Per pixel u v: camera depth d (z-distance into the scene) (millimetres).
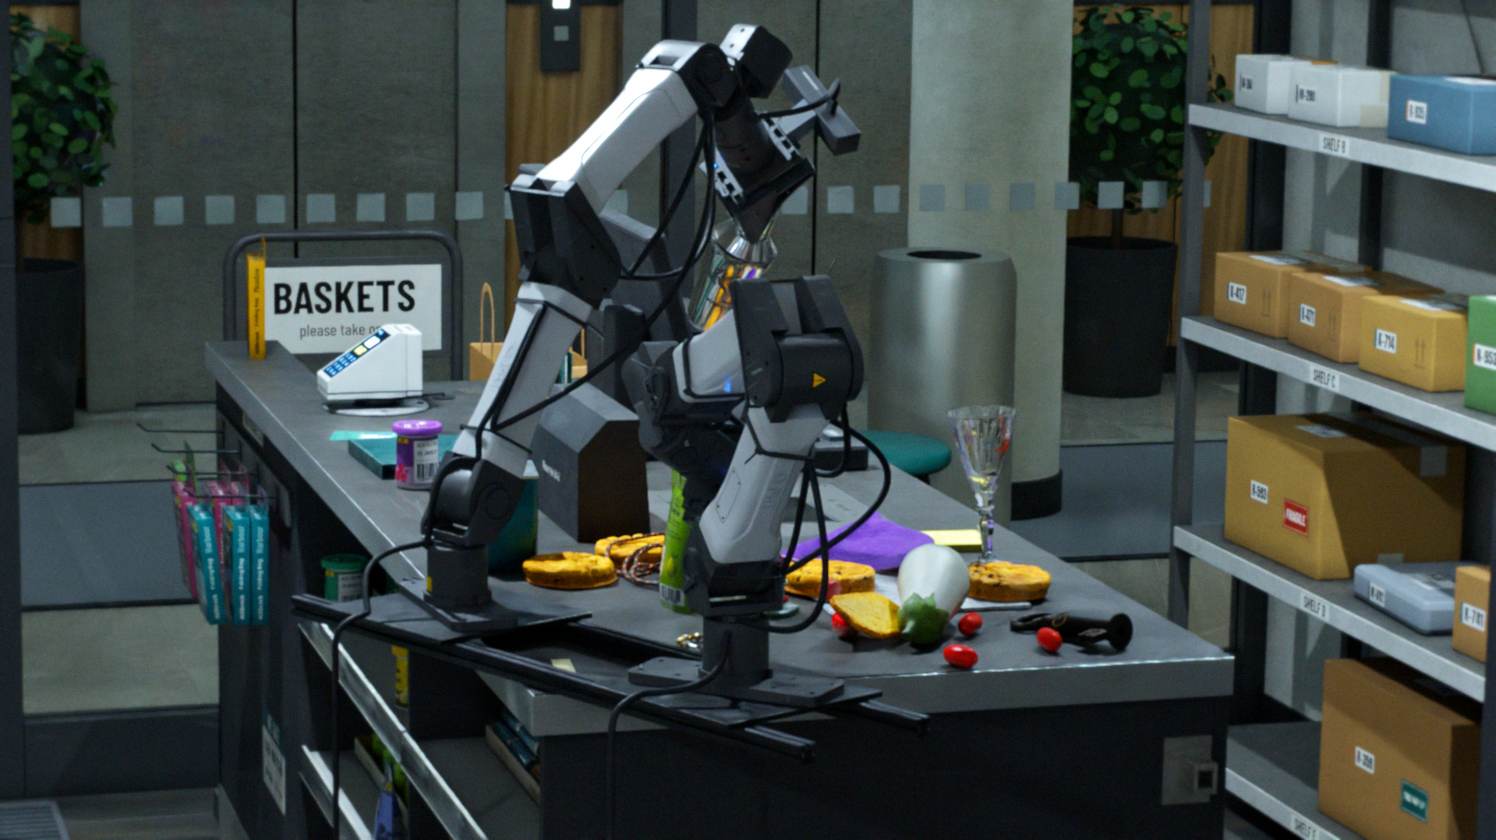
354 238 6189
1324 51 6661
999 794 3582
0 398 6227
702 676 3326
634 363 3474
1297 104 5956
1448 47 6186
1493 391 5340
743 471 3240
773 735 3195
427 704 4182
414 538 4131
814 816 3530
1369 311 5723
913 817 3560
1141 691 3592
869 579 3855
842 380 3147
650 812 3481
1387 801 5726
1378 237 6438
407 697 4313
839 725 3521
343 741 4940
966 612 3792
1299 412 6817
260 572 4948
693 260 3651
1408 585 5683
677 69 3712
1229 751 6341
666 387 3365
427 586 3639
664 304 3629
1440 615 5566
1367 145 5619
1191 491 6418
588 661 3549
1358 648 6565
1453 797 5536
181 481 5182
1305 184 6759
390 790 4452
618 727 3442
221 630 5644
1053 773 3595
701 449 3435
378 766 4848
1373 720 5763
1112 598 3870
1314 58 6148
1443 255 6229
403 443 4415
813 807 3528
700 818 3497
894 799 3551
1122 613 3632
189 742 6423
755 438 3201
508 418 3632
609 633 3580
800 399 3146
